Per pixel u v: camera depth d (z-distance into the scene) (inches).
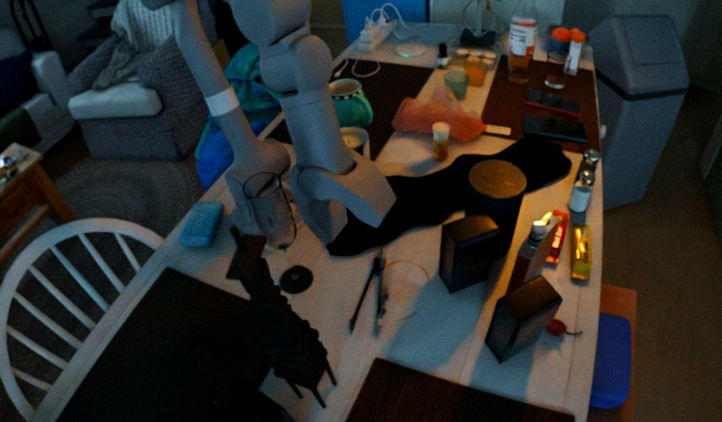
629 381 27.56
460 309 24.13
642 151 57.10
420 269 26.51
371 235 27.75
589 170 26.70
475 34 49.76
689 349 46.30
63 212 70.30
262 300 13.50
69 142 102.94
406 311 24.42
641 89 48.05
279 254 28.46
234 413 15.78
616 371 28.19
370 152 35.47
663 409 41.43
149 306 25.90
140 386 21.66
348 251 27.53
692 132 80.50
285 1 16.64
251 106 40.18
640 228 62.82
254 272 12.17
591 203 29.03
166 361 22.88
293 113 19.20
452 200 29.76
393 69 46.19
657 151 58.03
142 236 30.78
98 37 122.30
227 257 28.63
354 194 19.95
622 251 60.03
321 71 18.66
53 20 115.67
